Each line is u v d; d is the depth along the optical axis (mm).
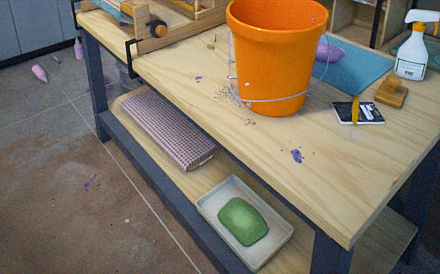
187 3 1452
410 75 1088
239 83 982
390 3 2387
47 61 2682
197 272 1289
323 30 860
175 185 1402
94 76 1740
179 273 1287
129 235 1421
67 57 2731
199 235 1213
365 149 840
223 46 1316
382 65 1168
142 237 1413
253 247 1168
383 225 1233
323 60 1185
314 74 1127
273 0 1052
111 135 1720
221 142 906
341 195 727
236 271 1105
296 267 1112
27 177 1694
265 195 1352
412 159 809
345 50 1263
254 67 894
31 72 2545
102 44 1491
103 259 1338
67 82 2420
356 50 1260
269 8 1059
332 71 1138
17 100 2247
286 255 1146
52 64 2640
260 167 802
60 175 1701
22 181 1673
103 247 1379
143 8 1209
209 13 1418
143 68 1187
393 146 847
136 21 1205
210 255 1179
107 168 1734
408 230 1215
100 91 1786
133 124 1731
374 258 1132
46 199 1581
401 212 1276
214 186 1394
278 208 1301
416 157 814
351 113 947
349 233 653
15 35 2522
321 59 1189
